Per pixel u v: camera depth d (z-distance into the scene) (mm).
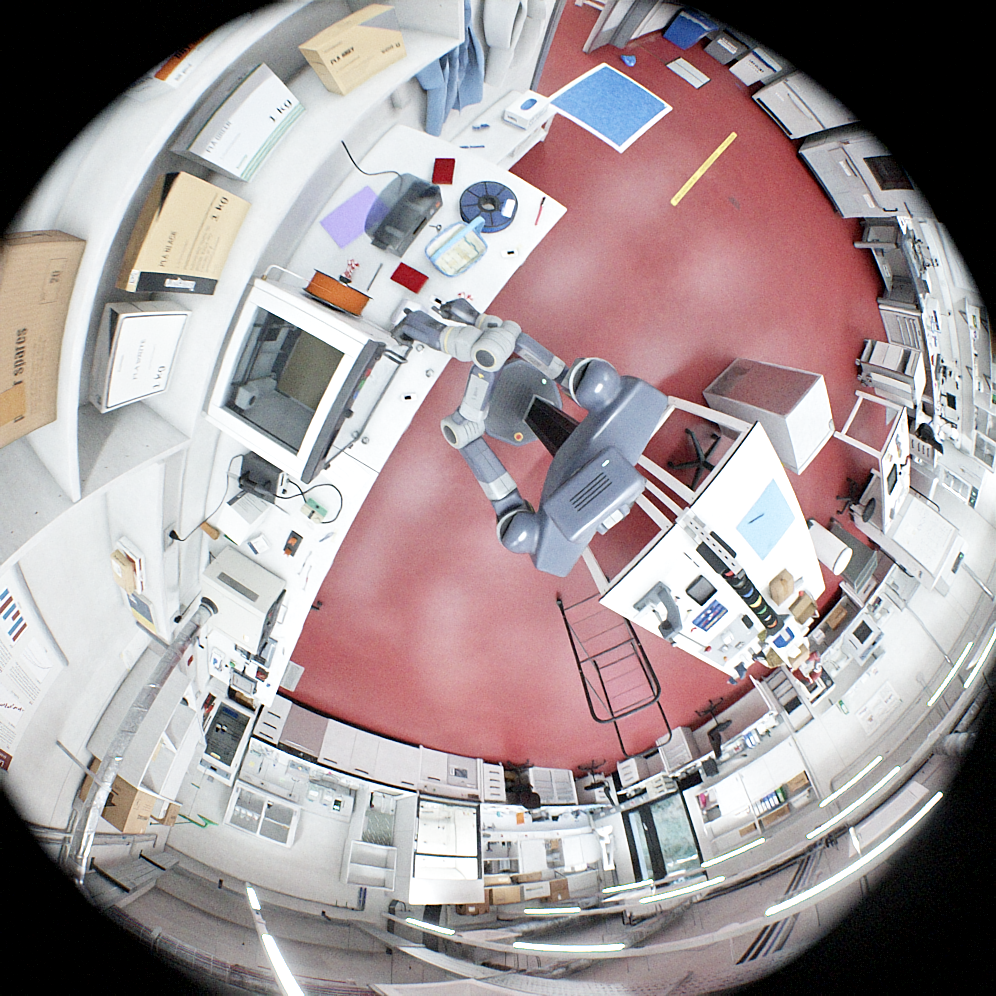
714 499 1370
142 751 665
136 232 176
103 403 320
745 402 1521
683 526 1441
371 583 2710
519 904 2816
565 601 2848
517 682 3463
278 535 1424
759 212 1136
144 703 699
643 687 3744
